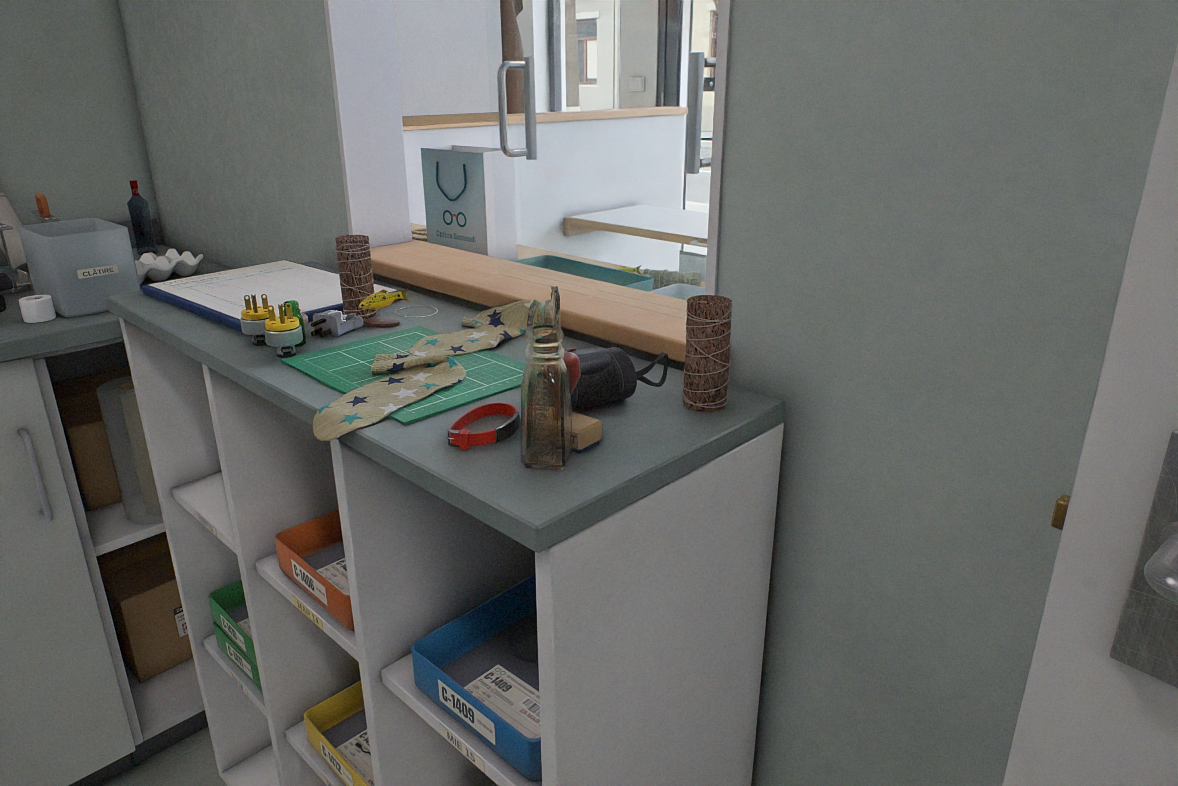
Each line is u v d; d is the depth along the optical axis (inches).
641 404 29.80
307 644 45.74
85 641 55.11
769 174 28.97
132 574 66.23
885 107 25.50
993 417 25.66
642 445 26.52
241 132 57.39
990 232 24.29
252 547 41.77
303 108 50.53
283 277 46.61
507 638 35.57
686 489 26.61
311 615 38.27
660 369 33.32
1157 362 17.19
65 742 55.84
